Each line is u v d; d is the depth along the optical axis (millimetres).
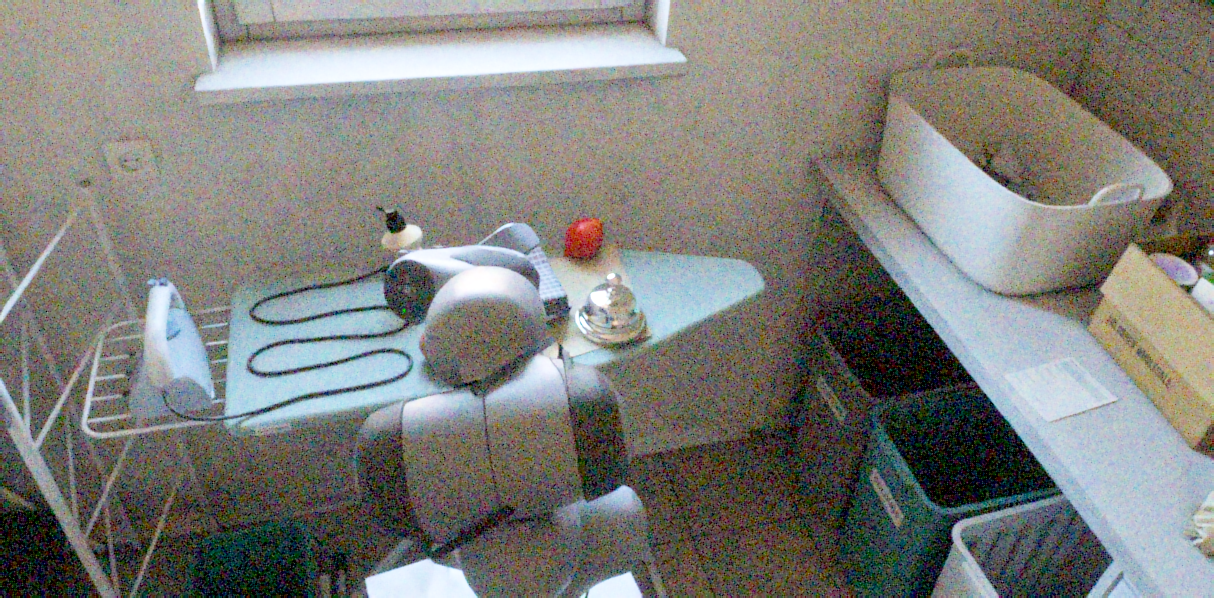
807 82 1791
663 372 2238
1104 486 1245
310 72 1496
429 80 1515
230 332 1432
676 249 1985
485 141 1685
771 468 2384
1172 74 1709
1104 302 1465
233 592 1949
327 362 1379
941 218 1639
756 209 1971
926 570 1853
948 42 1819
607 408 661
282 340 1412
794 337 2249
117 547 2081
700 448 2423
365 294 1520
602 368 1424
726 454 2412
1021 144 1868
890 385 2341
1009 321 1521
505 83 1554
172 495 1851
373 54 1563
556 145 1731
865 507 1978
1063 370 1430
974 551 1710
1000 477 2166
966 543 1710
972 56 1814
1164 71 1727
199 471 2038
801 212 2012
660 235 1946
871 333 2189
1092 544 1884
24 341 1510
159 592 1999
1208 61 1624
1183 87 1687
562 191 1803
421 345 1372
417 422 657
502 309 708
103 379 1363
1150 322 1352
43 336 1641
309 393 1327
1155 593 1120
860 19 1730
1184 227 1727
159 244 1647
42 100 1424
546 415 653
